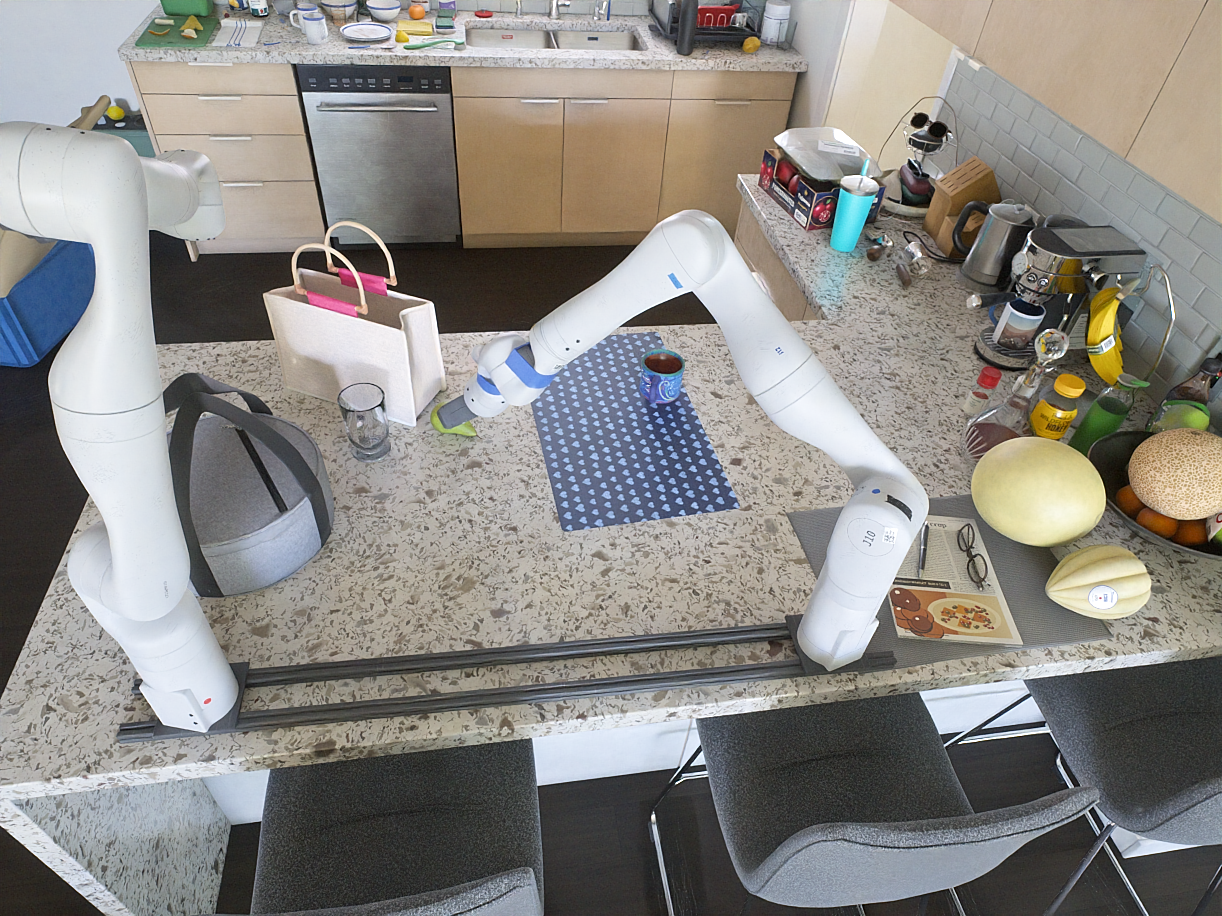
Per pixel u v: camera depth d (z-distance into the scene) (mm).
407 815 1248
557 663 1177
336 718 1082
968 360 1826
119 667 1127
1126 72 1386
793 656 1213
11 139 617
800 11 3450
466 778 1290
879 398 1699
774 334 960
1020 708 2092
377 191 3510
